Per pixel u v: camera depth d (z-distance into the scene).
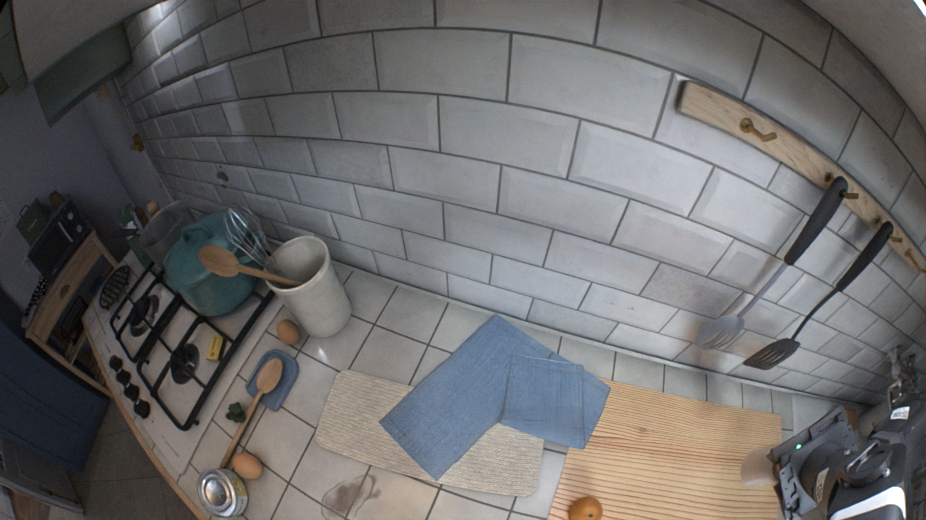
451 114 0.310
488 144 0.324
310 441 0.408
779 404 0.393
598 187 0.315
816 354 0.310
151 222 0.553
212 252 0.333
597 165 0.293
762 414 0.389
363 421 0.433
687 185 0.263
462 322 0.557
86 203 0.933
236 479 0.327
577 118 0.268
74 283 0.764
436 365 0.504
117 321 0.495
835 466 0.077
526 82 0.257
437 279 0.552
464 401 0.457
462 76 0.272
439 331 0.545
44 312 0.534
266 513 0.317
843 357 0.272
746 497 0.292
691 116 0.212
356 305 0.577
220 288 0.453
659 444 0.395
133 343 0.464
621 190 0.304
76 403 0.702
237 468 0.326
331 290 0.477
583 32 0.201
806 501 0.107
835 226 0.180
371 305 0.578
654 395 0.453
